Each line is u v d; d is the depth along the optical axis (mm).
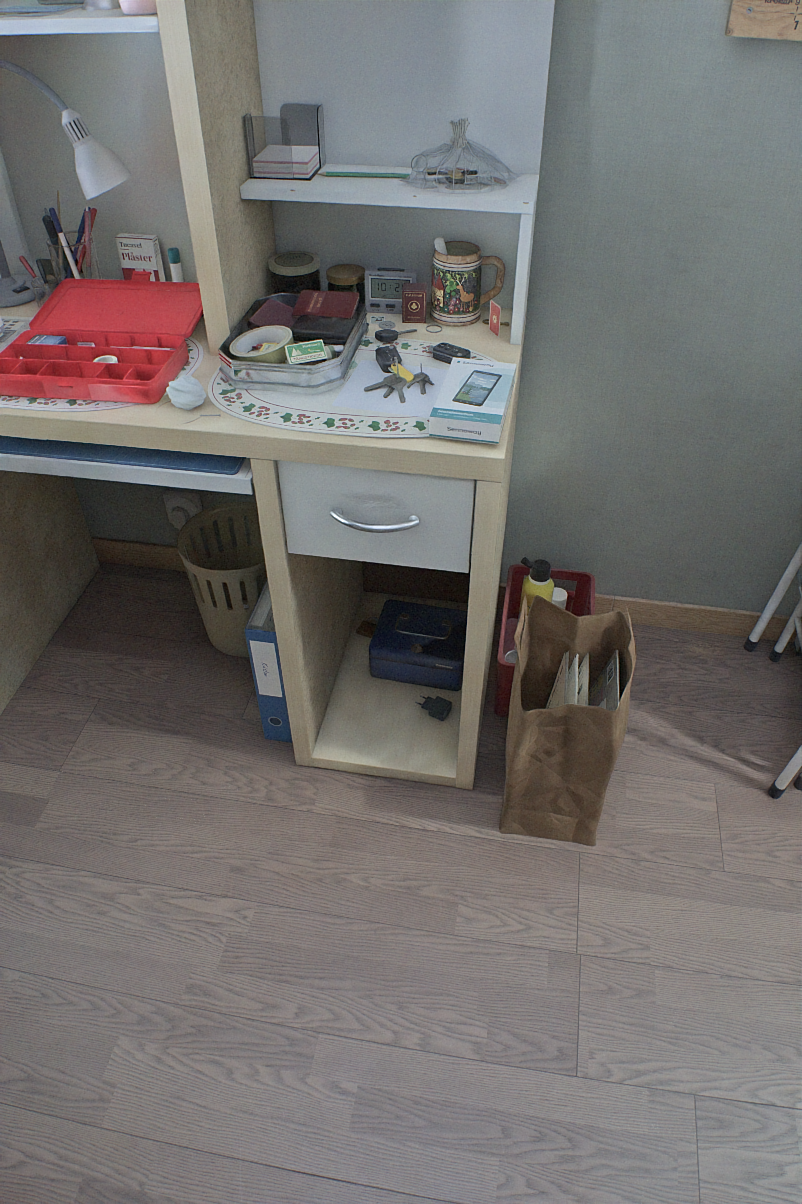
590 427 1619
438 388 1212
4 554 1670
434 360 1279
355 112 1260
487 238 1358
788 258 1342
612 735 1288
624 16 1156
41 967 1326
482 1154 1132
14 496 1681
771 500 1657
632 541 1785
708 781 1604
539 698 1633
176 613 1954
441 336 1349
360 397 1192
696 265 1377
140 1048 1236
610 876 1455
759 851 1489
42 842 1499
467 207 1194
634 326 1468
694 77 1192
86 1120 1158
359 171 1285
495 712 1728
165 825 1530
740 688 1783
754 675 1811
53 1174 1105
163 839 1508
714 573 1804
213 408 1176
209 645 1877
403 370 1226
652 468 1656
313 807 1562
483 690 1494
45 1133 1143
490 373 1175
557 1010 1283
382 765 1592
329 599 1606
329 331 1266
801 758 1486
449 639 1718
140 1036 1249
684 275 1392
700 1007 1283
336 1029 1261
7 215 1465
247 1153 1131
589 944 1363
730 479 1641
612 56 1193
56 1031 1251
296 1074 1212
